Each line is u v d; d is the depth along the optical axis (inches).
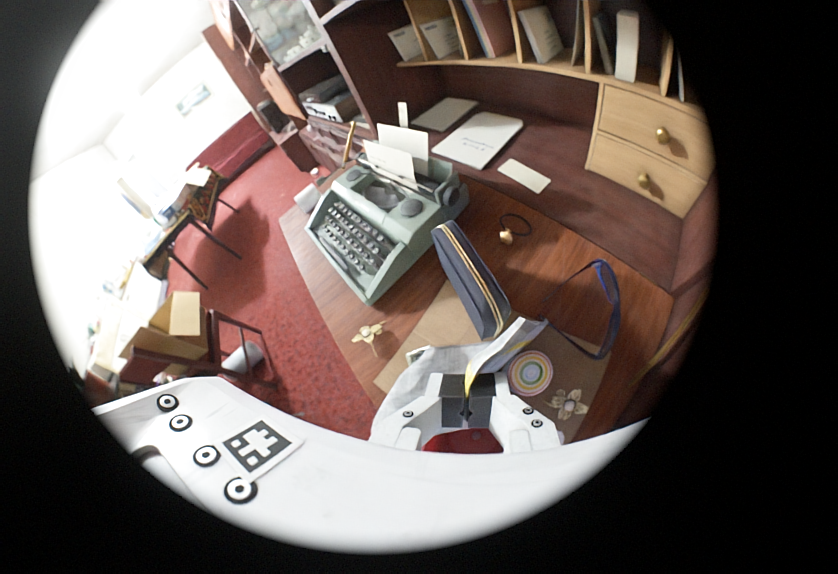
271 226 84.53
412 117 31.26
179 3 47.14
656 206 8.86
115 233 79.26
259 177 127.96
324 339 45.11
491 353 2.52
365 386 11.42
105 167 88.69
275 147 155.62
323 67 51.31
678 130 5.20
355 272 16.97
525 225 14.15
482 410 2.13
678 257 6.07
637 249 8.56
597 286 9.11
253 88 97.48
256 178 129.43
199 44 106.71
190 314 32.11
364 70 24.23
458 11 14.35
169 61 92.37
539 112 21.18
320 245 19.71
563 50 12.97
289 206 88.50
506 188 16.92
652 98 6.03
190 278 88.22
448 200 14.19
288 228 25.60
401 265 14.97
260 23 37.55
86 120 51.66
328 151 63.12
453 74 28.19
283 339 48.61
